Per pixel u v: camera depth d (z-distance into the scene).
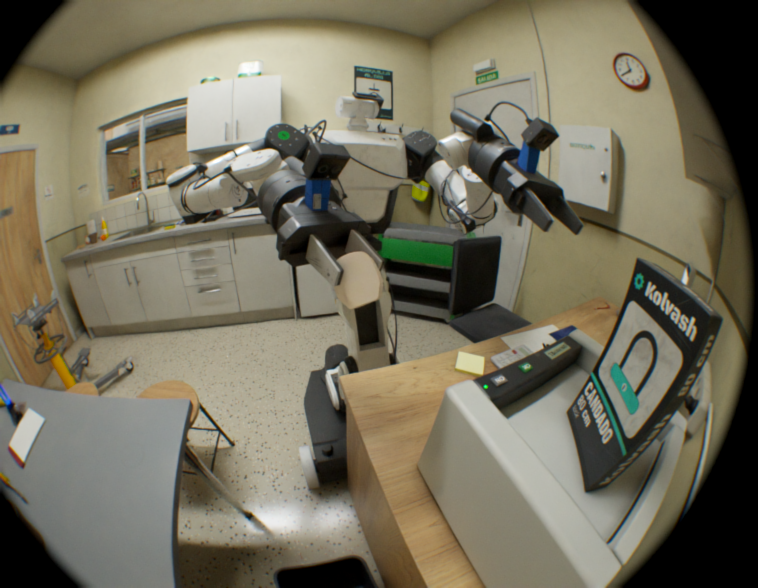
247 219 1.725
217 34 1.357
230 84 1.458
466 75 1.627
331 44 1.728
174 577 0.116
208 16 1.094
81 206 1.572
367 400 0.530
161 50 1.218
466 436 0.238
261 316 2.155
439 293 2.358
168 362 1.569
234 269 1.864
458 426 0.254
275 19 1.445
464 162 0.405
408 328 2.083
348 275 0.269
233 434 1.115
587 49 0.492
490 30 1.113
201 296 1.864
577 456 0.180
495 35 1.102
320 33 1.641
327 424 1.054
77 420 0.313
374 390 0.557
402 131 2.288
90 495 0.169
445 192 0.666
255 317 2.143
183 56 1.359
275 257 1.921
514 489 0.153
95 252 1.372
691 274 0.187
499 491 0.172
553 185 0.267
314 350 1.824
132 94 1.335
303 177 0.344
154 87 1.407
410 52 1.913
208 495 0.760
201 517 0.644
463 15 1.229
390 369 0.622
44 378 0.933
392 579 0.346
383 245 2.039
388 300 0.779
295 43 1.642
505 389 0.271
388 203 0.692
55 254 1.304
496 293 1.926
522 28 0.837
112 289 1.572
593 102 0.689
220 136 1.632
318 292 2.119
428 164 0.682
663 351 0.093
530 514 0.123
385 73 1.985
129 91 1.302
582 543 0.059
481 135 0.332
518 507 0.140
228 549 0.537
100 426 0.335
